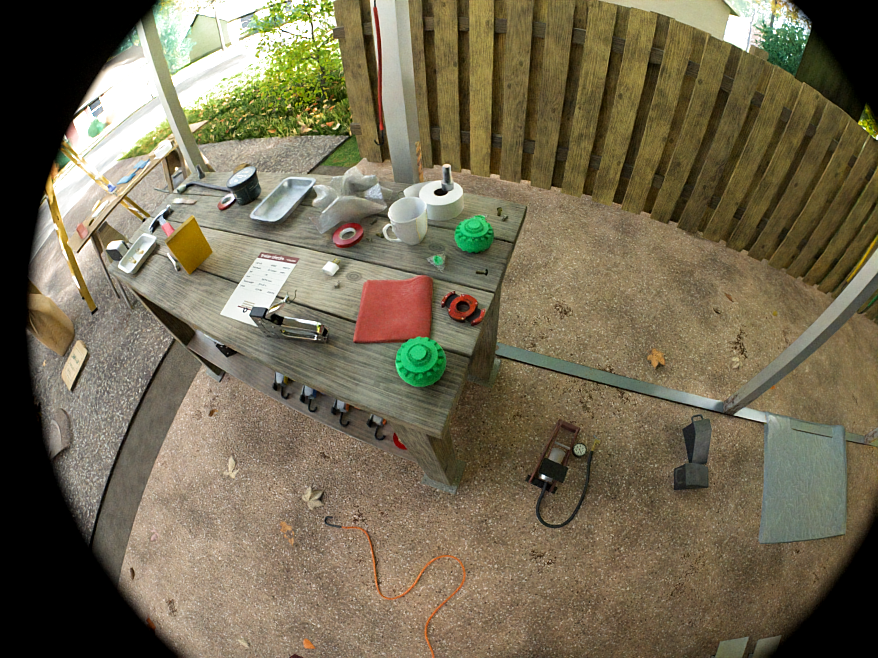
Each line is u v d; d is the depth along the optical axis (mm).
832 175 1175
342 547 1111
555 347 1625
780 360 1023
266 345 638
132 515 1008
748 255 1970
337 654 827
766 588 846
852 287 633
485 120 1959
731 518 1101
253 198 923
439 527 1182
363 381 601
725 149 1499
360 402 579
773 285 1878
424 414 569
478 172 2308
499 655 867
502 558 1111
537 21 1372
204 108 4628
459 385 600
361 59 1754
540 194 2278
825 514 970
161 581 827
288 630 857
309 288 720
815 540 906
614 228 2102
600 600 982
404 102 747
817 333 809
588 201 2252
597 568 1064
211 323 668
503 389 1511
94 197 3279
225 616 826
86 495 947
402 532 1165
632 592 985
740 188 1636
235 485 1206
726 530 1073
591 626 918
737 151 1507
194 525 1055
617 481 1266
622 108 1599
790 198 1480
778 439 1275
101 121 9312
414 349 565
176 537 995
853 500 951
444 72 1743
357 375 607
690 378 1515
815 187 1323
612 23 1209
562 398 1484
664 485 1236
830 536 881
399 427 678
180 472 1192
